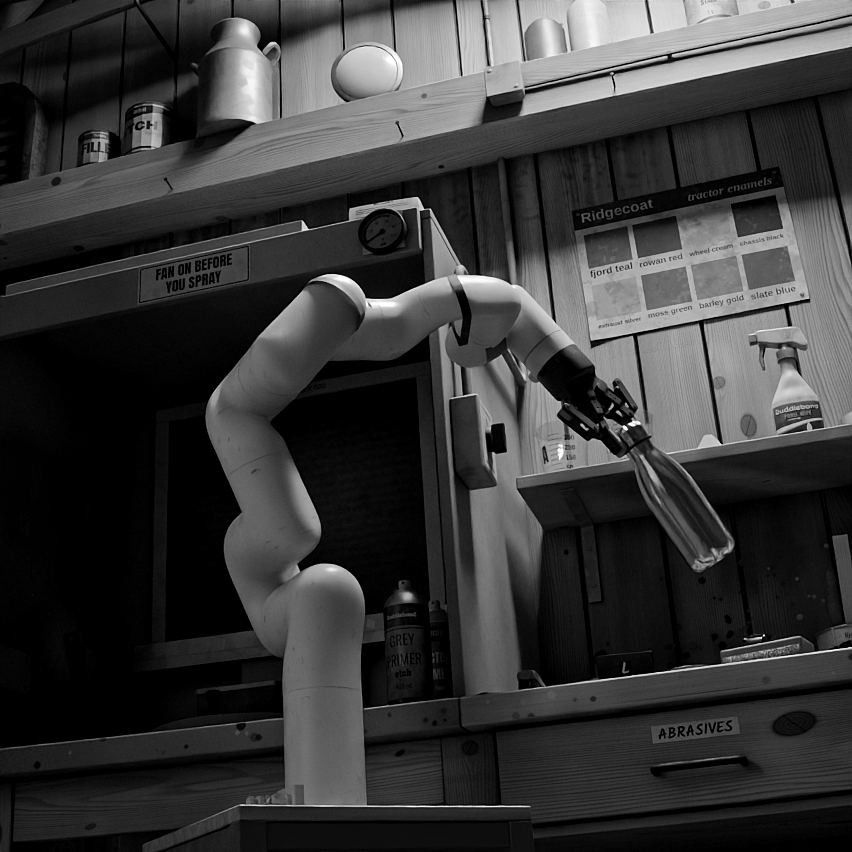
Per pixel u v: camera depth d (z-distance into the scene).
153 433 2.576
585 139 2.683
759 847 2.113
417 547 2.289
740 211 2.540
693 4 2.620
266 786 1.785
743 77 2.520
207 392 2.573
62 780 1.873
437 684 1.884
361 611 1.585
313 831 1.313
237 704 1.993
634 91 2.551
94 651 2.359
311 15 3.040
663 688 1.637
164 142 2.895
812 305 2.433
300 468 2.409
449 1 2.941
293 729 1.516
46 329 2.169
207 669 2.333
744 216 2.534
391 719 1.720
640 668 1.747
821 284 2.443
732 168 2.586
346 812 1.335
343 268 2.050
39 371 2.333
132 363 2.436
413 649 1.791
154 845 1.526
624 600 2.326
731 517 2.332
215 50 2.847
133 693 2.381
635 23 2.778
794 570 2.264
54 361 2.391
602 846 1.833
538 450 2.479
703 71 2.525
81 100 3.147
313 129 2.737
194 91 3.055
